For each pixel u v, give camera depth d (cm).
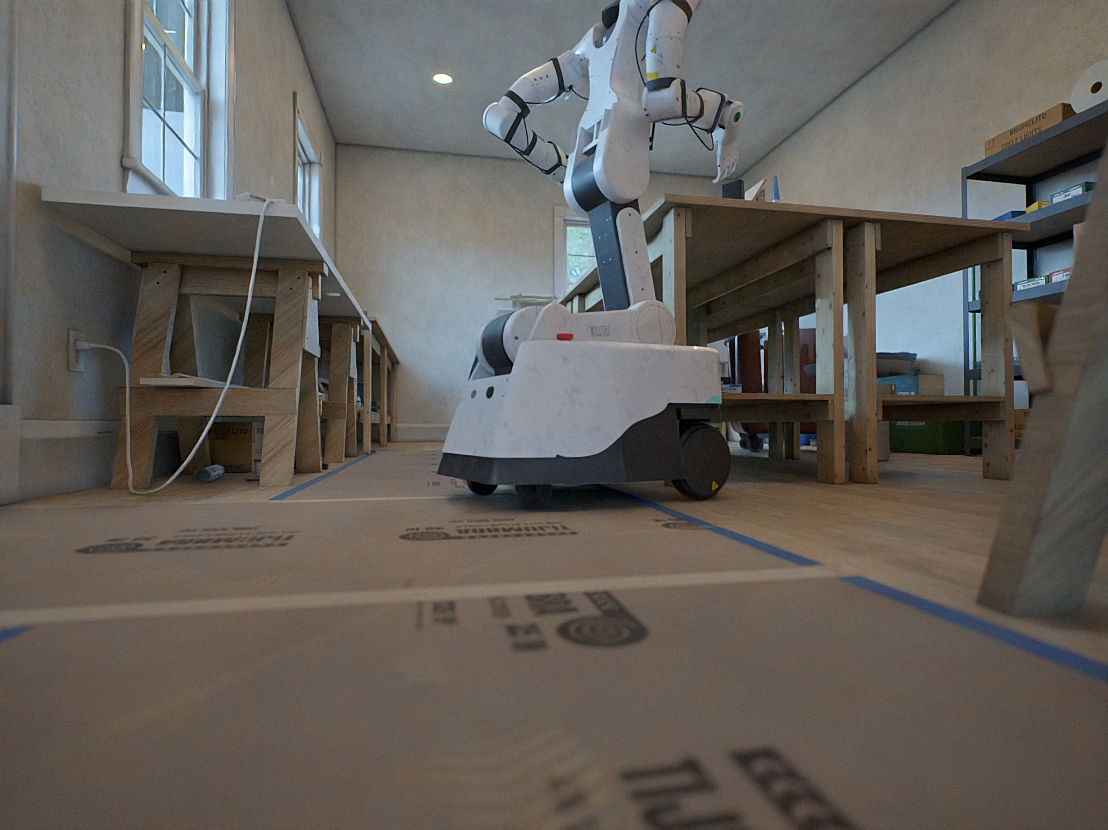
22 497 148.3
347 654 48.9
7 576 74.1
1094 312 51.2
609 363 135.4
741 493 162.6
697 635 53.2
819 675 44.7
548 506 136.9
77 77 173.1
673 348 142.8
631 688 42.5
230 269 205.3
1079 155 333.6
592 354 135.2
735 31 450.0
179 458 240.3
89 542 95.5
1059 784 31.2
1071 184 342.8
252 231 177.3
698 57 481.8
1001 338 202.2
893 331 474.9
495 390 137.9
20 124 149.3
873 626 55.5
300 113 452.0
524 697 41.2
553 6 422.9
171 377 172.4
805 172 587.7
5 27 141.6
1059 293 322.5
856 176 516.9
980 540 96.7
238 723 37.6
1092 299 51.3
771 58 483.2
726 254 228.1
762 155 657.6
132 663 47.1
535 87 178.3
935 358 435.2
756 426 386.4
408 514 124.9
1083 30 336.7
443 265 648.2
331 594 66.0
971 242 211.4
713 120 170.3
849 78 511.2
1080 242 52.3
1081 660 47.4
